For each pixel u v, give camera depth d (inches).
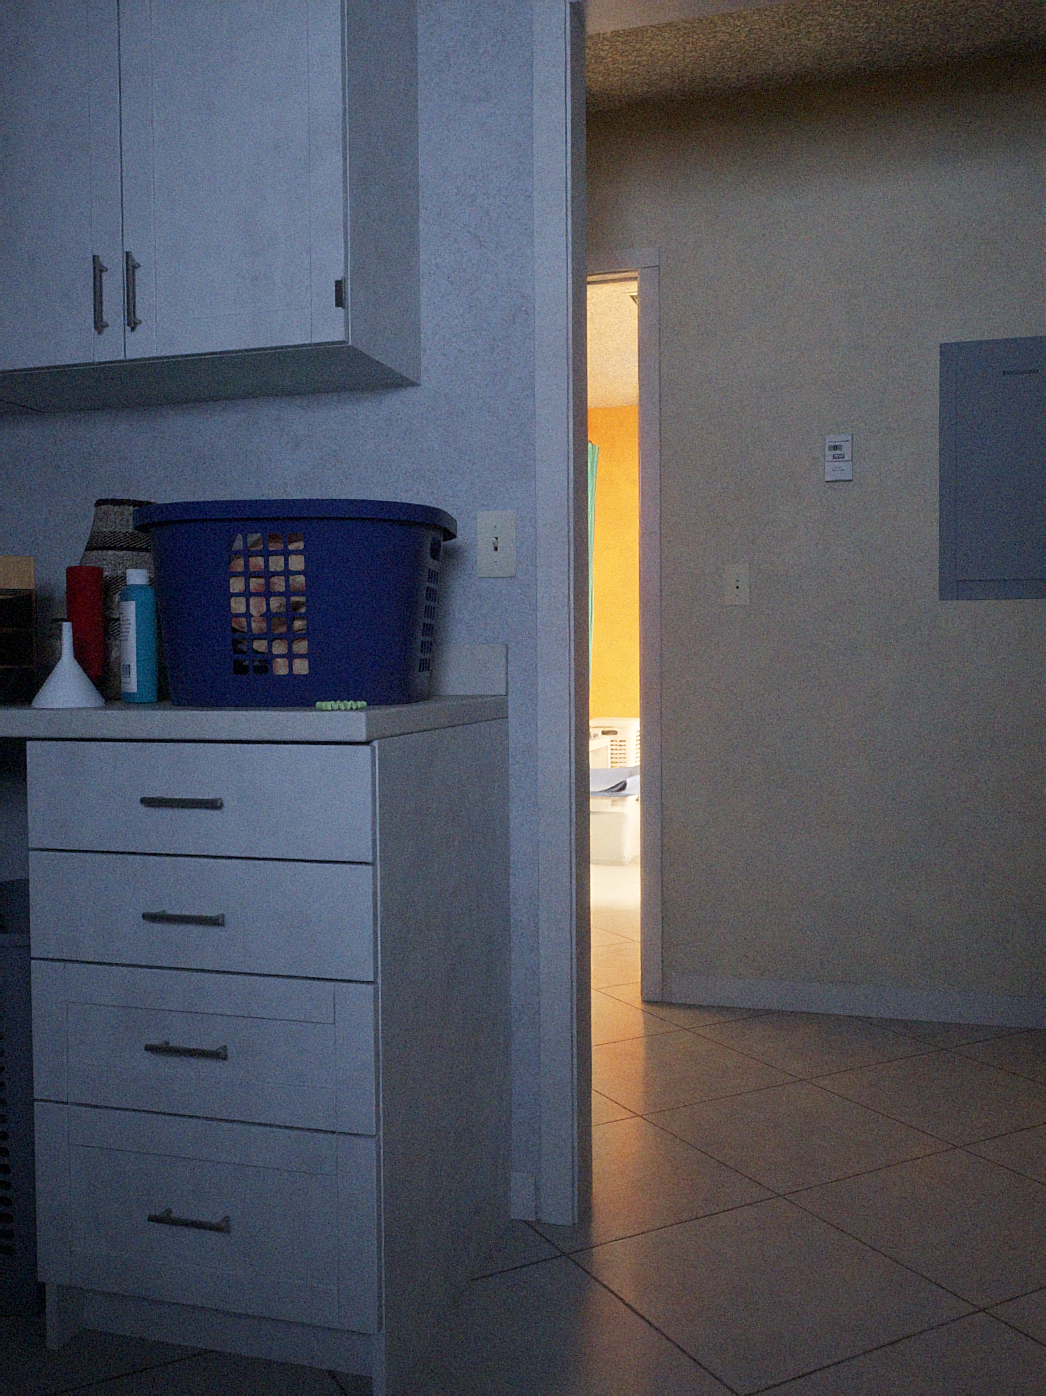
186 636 68.58
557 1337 70.56
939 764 129.82
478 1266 78.57
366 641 68.07
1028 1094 108.75
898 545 130.20
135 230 77.31
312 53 73.53
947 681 129.30
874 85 129.26
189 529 67.44
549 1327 71.62
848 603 131.84
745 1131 100.83
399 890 65.67
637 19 84.08
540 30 81.84
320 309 73.97
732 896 136.43
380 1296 63.51
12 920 87.41
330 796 62.83
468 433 84.82
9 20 79.67
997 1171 92.66
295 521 66.57
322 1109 63.59
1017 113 125.49
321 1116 63.62
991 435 126.79
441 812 71.85
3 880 96.88
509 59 83.07
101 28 77.48
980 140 126.56
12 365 80.22
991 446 126.83
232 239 75.75
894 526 130.25
